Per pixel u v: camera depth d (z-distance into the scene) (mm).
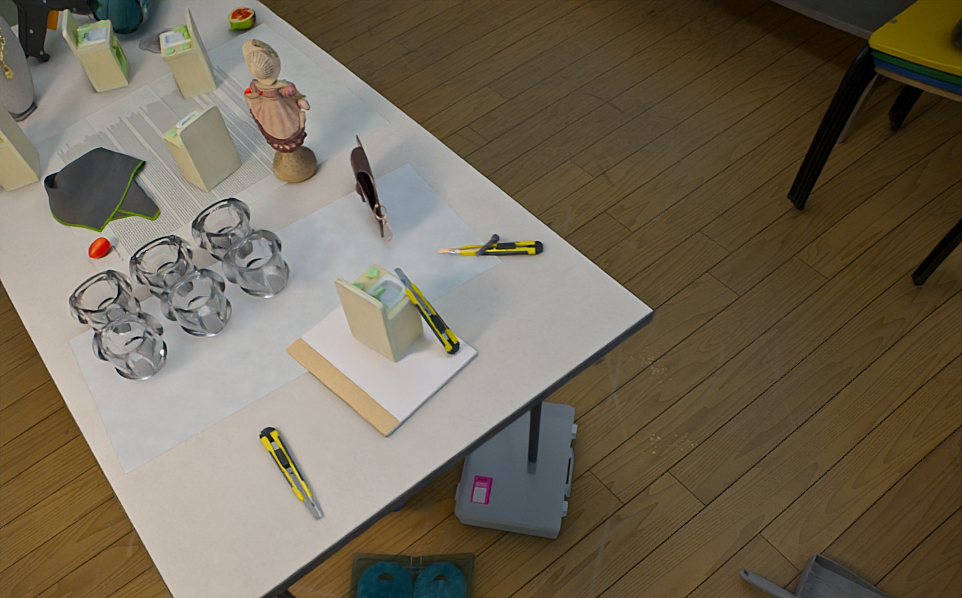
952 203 1911
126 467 940
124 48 1448
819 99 2173
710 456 1631
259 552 859
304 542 858
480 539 1595
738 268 1886
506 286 1018
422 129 1207
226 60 1379
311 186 1169
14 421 1912
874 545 1485
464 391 939
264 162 1212
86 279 1123
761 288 1845
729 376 1728
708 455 1633
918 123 2071
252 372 994
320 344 996
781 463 1602
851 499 1541
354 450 913
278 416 953
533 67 2403
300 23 2702
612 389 1748
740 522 1546
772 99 2197
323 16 2707
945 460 1559
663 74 2312
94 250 1122
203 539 876
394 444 911
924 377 1665
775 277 1858
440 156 1169
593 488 1625
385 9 2682
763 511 1552
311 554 850
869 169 2008
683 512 1573
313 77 1316
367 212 1124
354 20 2668
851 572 1426
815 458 1598
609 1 2549
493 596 1529
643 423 1692
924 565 1454
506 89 2360
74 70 1429
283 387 976
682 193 2041
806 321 1780
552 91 2329
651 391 1732
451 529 1615
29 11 1387
